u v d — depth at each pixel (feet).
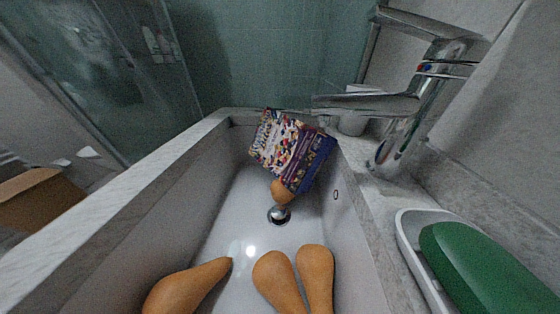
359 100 0.432
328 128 1.139
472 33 0.298
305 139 0.838
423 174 0.576
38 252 0.323
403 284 0.309
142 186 0.537
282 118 0.960
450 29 0.298
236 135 1.350
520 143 0.325
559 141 0.265
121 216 0.452
